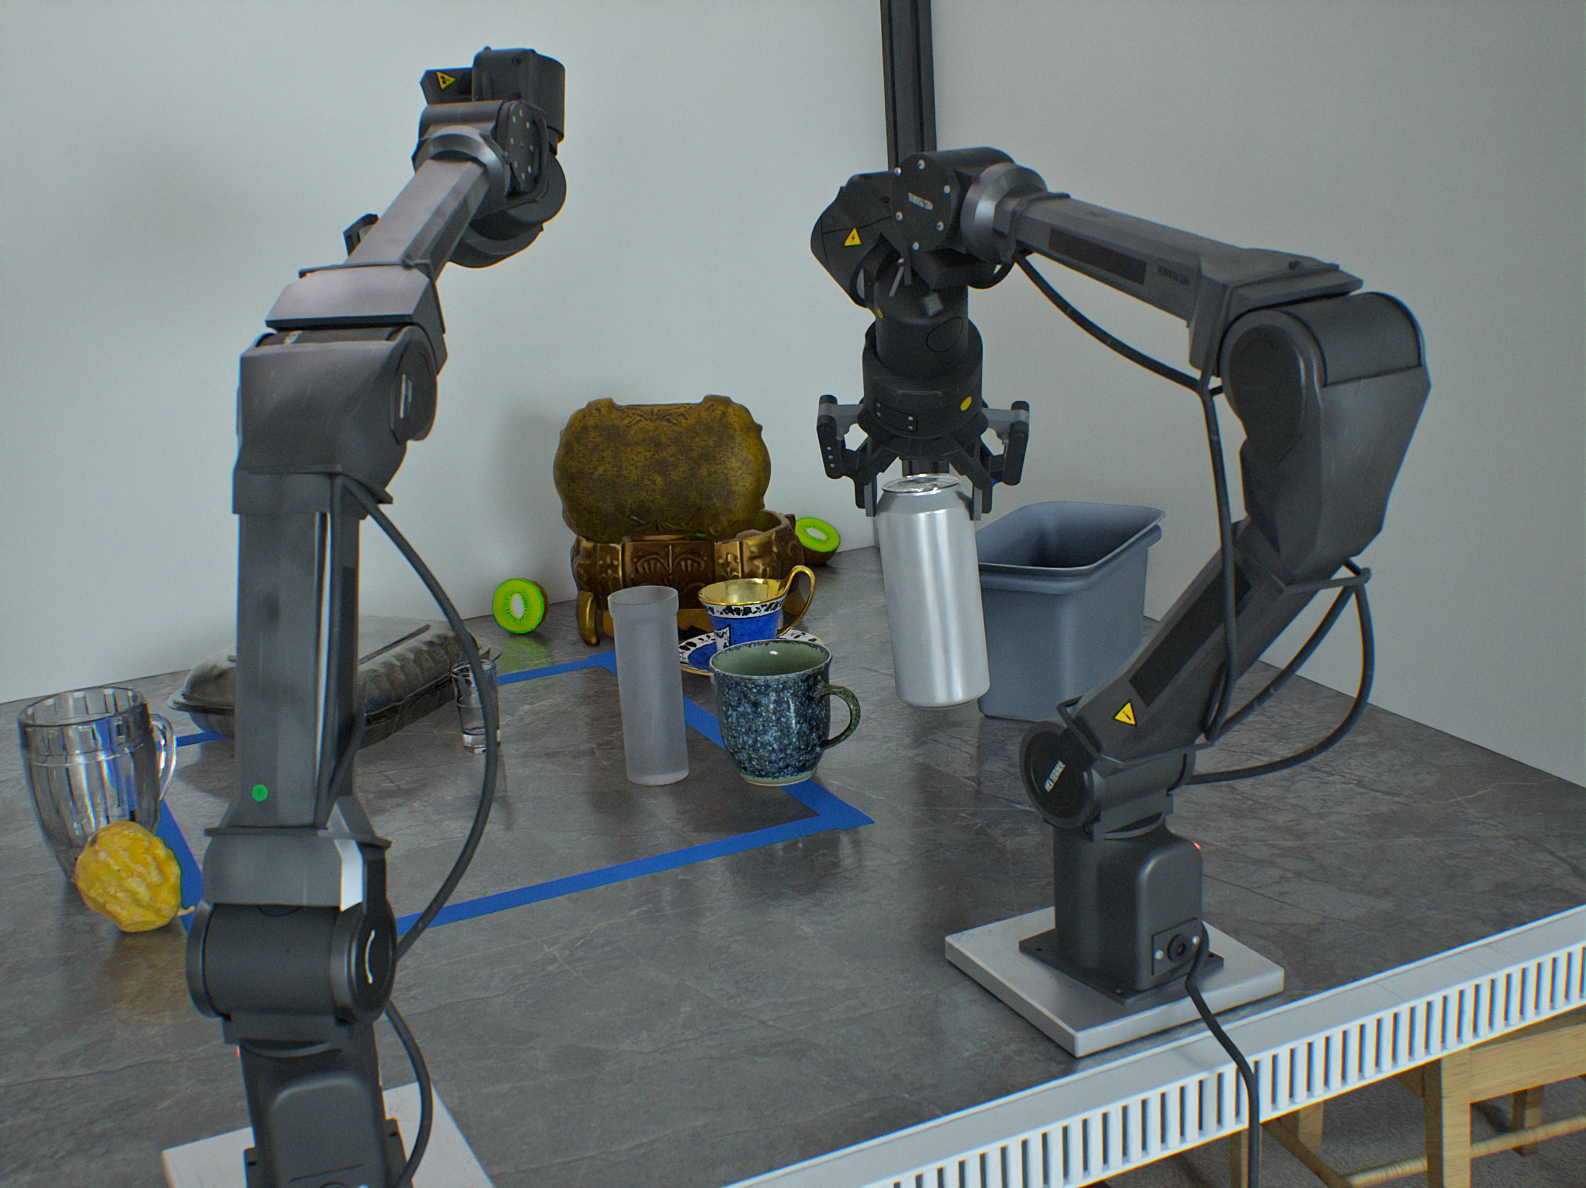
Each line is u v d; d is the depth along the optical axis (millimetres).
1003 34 1874
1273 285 903
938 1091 1016
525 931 1236
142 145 1720
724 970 1167
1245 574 943
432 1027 1117
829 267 1170
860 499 1303
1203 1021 1070
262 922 885
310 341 953
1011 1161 979
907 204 1091
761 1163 959
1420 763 1421
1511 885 1211
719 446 1756
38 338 1717
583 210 1914
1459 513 1425
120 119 1707
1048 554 1691
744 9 1941
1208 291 905
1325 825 1322
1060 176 1827
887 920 1221
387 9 1788
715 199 1973
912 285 1135
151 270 1747
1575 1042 1915
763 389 2044
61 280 1715
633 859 1339
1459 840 1283
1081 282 1826
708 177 1964
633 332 1966
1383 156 1432
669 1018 1112
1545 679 1374
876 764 1489
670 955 1191
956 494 1295
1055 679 1527
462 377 1898
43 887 1348
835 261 1160
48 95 1676
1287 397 877
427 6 1803
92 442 1757
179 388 1781
